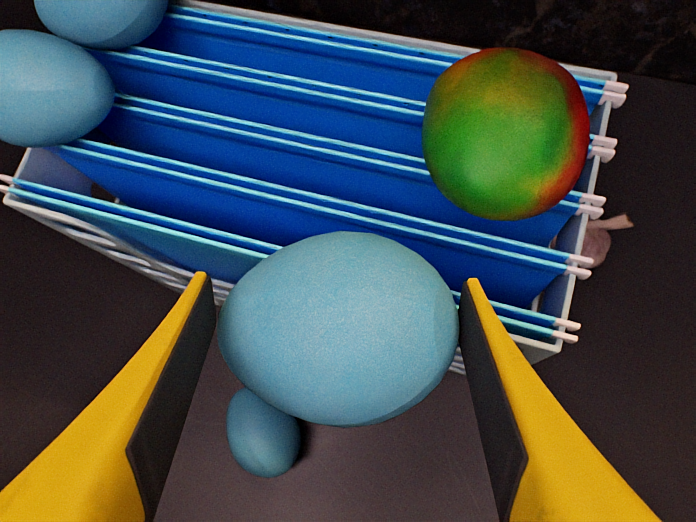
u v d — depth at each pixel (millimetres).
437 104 222
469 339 146
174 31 336
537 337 270
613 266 493
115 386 112
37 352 537
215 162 354
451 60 292
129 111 308
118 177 336
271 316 144
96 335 535
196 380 143
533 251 259
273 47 321
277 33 306
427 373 143
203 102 347
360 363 136
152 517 112
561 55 546
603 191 512
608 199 510
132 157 302
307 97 298
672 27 473
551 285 297
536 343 250
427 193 301
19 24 653
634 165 515
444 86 224
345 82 335
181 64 308
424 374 143
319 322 137
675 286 481
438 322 143
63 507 87
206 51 348
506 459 110
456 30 557
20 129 268
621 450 452
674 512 435
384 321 136
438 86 229
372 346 136
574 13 490
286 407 153
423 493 461
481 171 201
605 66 543
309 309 139
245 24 315
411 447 472
